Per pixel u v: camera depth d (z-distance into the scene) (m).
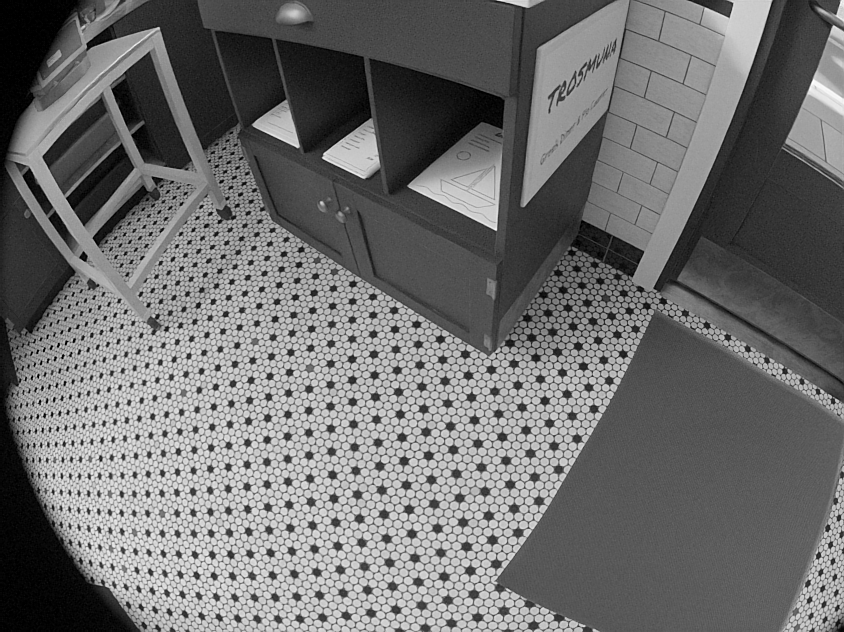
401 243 0.998
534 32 0.504
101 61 0.781
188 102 1.533
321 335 1.253
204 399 1.111
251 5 0.658
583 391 1.178
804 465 1.008
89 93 0.704
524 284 1.078
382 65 0.703
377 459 1.059
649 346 1.249
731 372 1.197
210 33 1.430
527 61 0.530
